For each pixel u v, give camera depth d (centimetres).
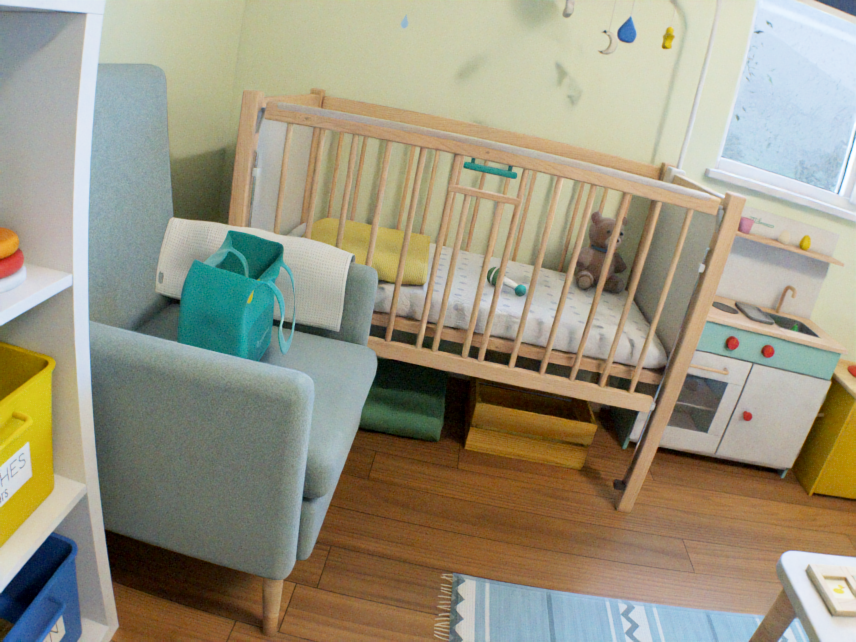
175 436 93.9
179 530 101.4
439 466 181.9
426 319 161.4
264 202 171.6
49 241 74.4
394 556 143.6
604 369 161.9
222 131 208.5
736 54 186.5
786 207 203.1
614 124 200.0
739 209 141.4
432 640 121.9
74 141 69.2
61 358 80.8
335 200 218.9
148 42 143.7
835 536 178.2
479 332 166.3
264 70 204.1
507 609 133.1
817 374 191.8
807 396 195.0
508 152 143.5
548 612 134.0
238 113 210.3
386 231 204.5
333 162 214.0
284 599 124.4
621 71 193.4
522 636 126.2
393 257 166.3
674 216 183.0
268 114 145.2
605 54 192.0
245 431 92.1
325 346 142.1
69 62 65.6
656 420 163.8
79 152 70.6
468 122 200.7
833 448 192.5
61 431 85.7
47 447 81.2
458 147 144.2
